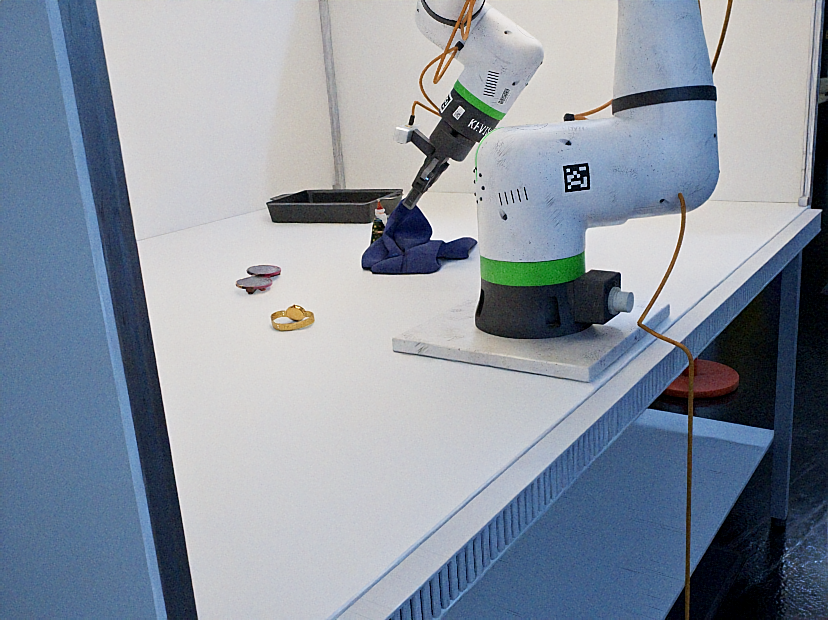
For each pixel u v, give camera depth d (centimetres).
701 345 115.0
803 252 448.1
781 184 185.7
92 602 49.3
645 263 144.3
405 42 229.8
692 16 103.9
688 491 105.2
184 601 47.2
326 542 67.3
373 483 76.1
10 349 46.9
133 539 44.9
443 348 105.3
